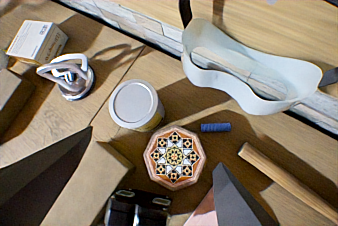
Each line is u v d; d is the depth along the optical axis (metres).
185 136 0.318
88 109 0.426
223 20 0.200
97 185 0.319
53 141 0.418
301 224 0.288
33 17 0.568
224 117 0.364
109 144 0.386
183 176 0.299
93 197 0.314
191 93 0.392
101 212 0.318
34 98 0.466
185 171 0.300
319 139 0.321
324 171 0.305
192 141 0.313
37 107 0.456
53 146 0.061
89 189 0.320
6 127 0.446
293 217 0.293
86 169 0.332
